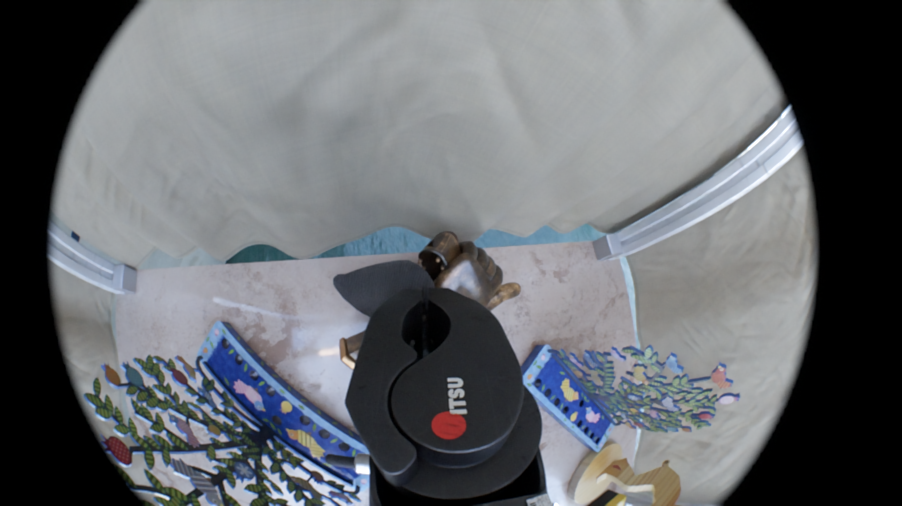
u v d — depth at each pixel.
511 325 0.271
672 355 0.106
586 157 0.167
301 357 0.206
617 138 0.139
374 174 0.166
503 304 0.278
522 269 0.301
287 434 0.156
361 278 0.207
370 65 0.080
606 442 0.232
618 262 0.361
